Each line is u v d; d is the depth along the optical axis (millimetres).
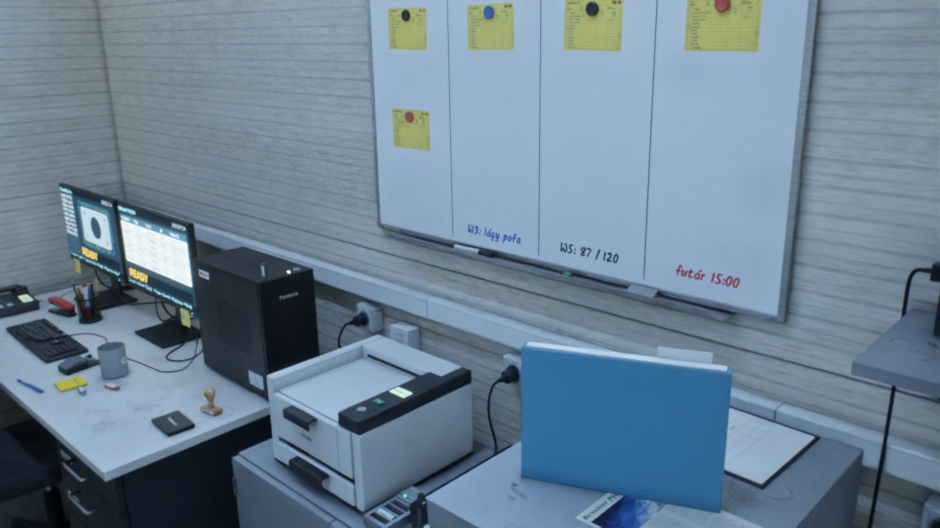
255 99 2625
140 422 2166
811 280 1455
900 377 1089
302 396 1891
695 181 1557
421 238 2168
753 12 1407
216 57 2739
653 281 1676
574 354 1212
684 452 1191
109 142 3446
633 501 1234
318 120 2406
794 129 1402
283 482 1902
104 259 3033
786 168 1426
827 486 1266
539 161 1821
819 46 1357
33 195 3260
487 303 2064
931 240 1301
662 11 1528
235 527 2261
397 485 1816
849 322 1424
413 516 1688
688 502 1211
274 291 2194
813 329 1472
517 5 1768
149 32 3040
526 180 1860
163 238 2624
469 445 1986
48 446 2605
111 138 3449
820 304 1453
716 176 1524
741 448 1376
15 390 2376
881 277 1369
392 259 2301
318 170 2463
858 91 1330
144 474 2021
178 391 2350
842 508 1338
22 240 3261
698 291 1606
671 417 1183
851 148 1357
